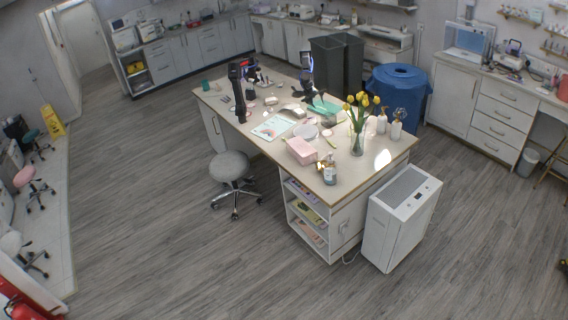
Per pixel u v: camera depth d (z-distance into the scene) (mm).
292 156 1769
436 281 1735
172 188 2842
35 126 4210
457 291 1639
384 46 3284
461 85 2484
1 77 3451
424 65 3276
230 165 2296
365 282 1838
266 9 5033
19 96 3803
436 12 2780
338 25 3790
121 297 1900
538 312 1333
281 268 2019
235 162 2318
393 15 3289
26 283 1458
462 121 2650
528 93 1900
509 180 2301
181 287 1959
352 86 3402
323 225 1867
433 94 2823
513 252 1742
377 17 3511
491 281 1622
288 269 2005
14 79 3628
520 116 2064
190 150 3331
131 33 4363
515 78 2010
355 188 1501
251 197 2622
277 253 2125
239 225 2381
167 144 3503
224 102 2460
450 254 1872
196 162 3134
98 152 3605
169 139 3589
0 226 2180
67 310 1766
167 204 2668
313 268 1986
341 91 3394
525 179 2266
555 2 1594
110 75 6447
